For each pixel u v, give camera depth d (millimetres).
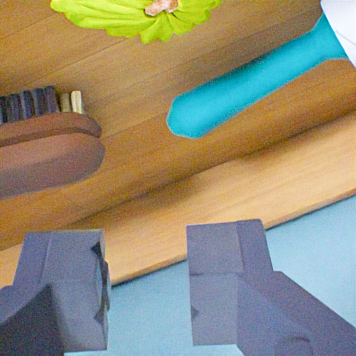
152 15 285
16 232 527
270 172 498
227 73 387
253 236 118
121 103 411
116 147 455
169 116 400
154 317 509
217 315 115
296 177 490
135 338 507
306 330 96
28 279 110
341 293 470
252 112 461
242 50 395
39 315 109
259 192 495
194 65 396
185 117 390
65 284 110
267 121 477
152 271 524
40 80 370
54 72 367
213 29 371
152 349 499
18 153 354
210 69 404
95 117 417
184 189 516
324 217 496
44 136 357
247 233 119
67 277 111
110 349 510
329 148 490
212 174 513
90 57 364
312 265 485
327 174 483
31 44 342
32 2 316
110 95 401
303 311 100
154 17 288
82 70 373
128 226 519
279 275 109
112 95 401
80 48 356
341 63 435
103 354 510
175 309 506
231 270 111
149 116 432
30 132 360
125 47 365
